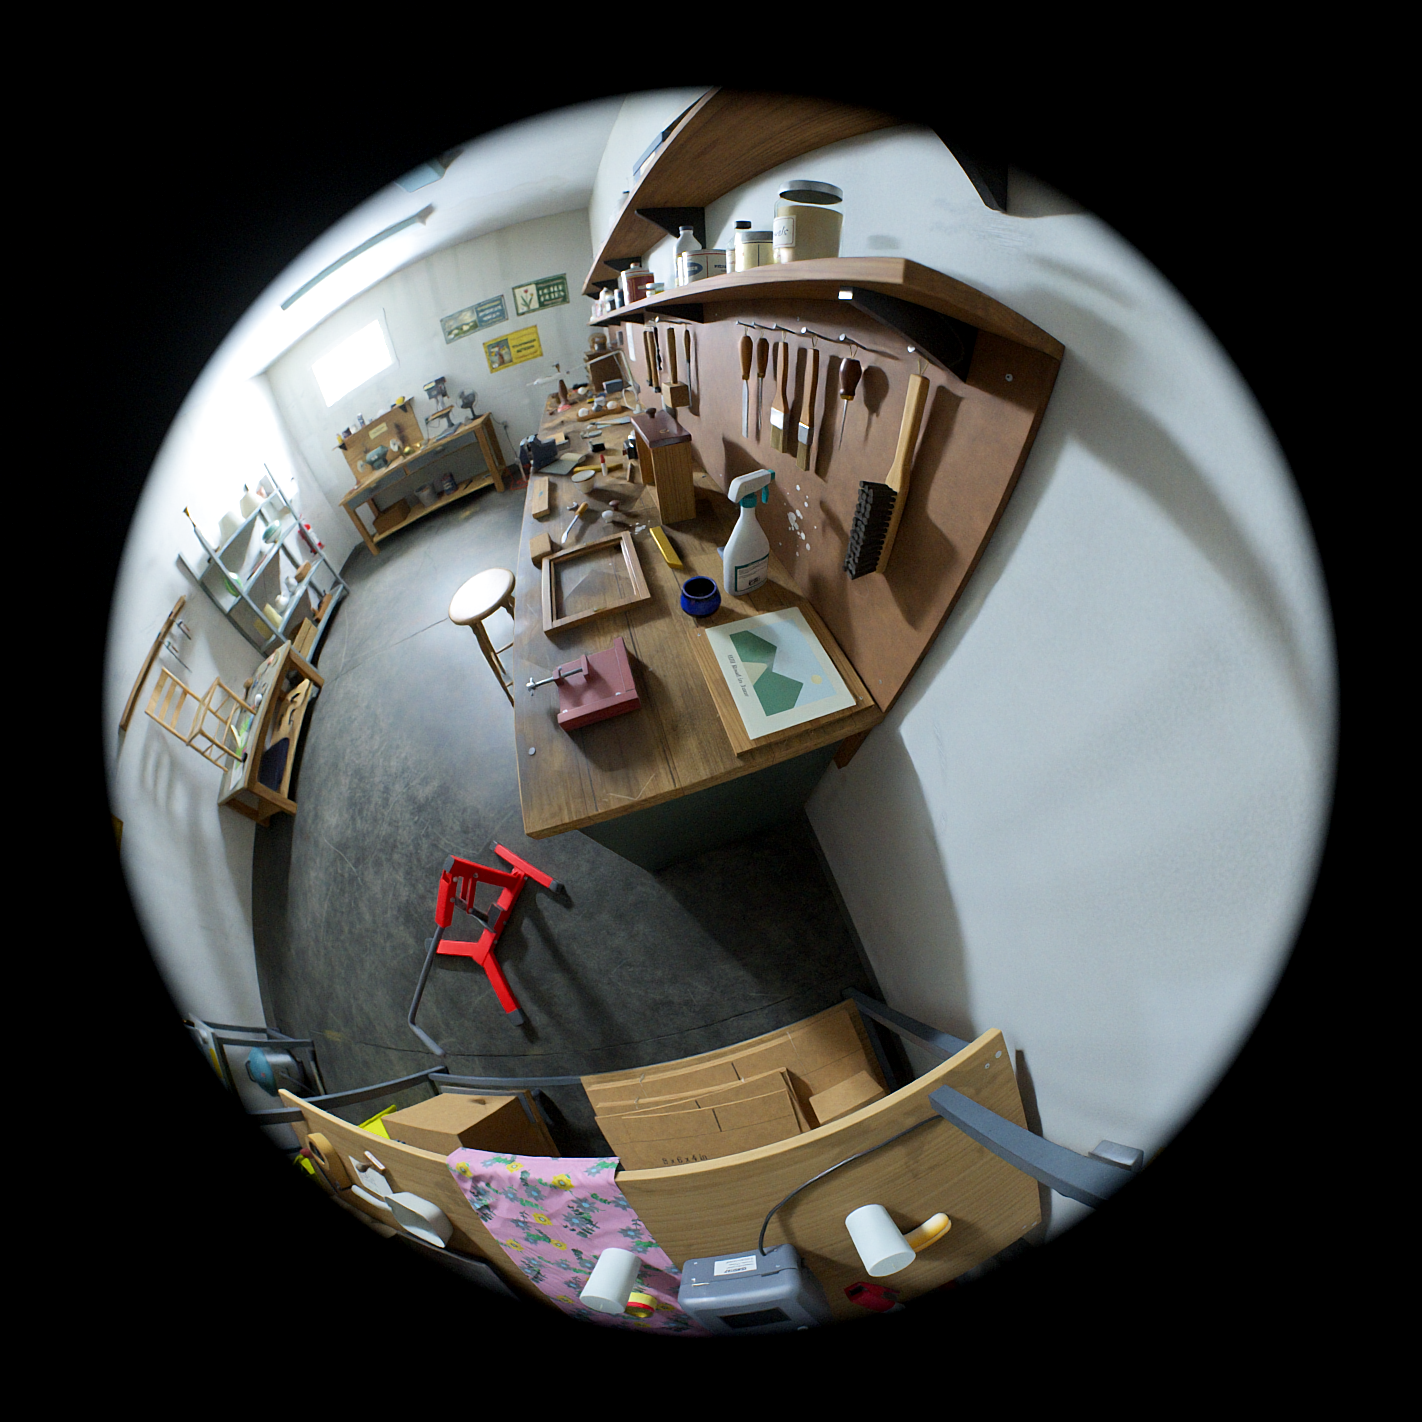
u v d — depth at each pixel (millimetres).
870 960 1056
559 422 1685
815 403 474
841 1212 196
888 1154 262
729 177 181
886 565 498
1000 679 376
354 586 2595
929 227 113
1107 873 239
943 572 394
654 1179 258
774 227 150
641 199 254
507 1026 986
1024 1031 345
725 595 802
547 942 1190
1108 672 224
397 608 2267
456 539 2702
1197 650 121
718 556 876
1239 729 85
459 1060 857
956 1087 314
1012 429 212
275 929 921
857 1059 795
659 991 1112
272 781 1283
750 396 651
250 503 979
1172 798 160
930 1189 191
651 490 1061
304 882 1146
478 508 2992
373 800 1458
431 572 2464
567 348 2460
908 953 773
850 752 804
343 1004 840
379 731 1681
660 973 1148
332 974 913
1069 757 292
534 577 873
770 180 172
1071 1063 218
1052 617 276
